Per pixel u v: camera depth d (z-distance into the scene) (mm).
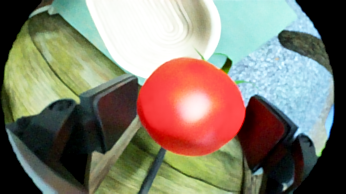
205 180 347
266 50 639
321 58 180
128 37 201
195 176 337
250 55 700
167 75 51
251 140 53
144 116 55
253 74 763
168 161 319
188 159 365
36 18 208
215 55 225
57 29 295
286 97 770
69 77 269
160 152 277
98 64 357
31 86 171
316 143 785
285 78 691
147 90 55
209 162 412
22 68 156
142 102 57
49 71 221
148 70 194
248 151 52
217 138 50
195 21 181
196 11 153
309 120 737
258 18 155
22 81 151
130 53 203
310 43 234
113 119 51
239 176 473
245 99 890
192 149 51
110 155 206
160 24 209
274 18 139
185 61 55
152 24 215
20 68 149
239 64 768
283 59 618
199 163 381
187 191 272
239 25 177
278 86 756
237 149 623
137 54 210
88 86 297
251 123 58
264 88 787
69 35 326
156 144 332
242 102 56
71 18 244
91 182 146
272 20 144
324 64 172
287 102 765
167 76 51
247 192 356
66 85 254
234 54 212
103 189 169
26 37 166
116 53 182
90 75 318
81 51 335
